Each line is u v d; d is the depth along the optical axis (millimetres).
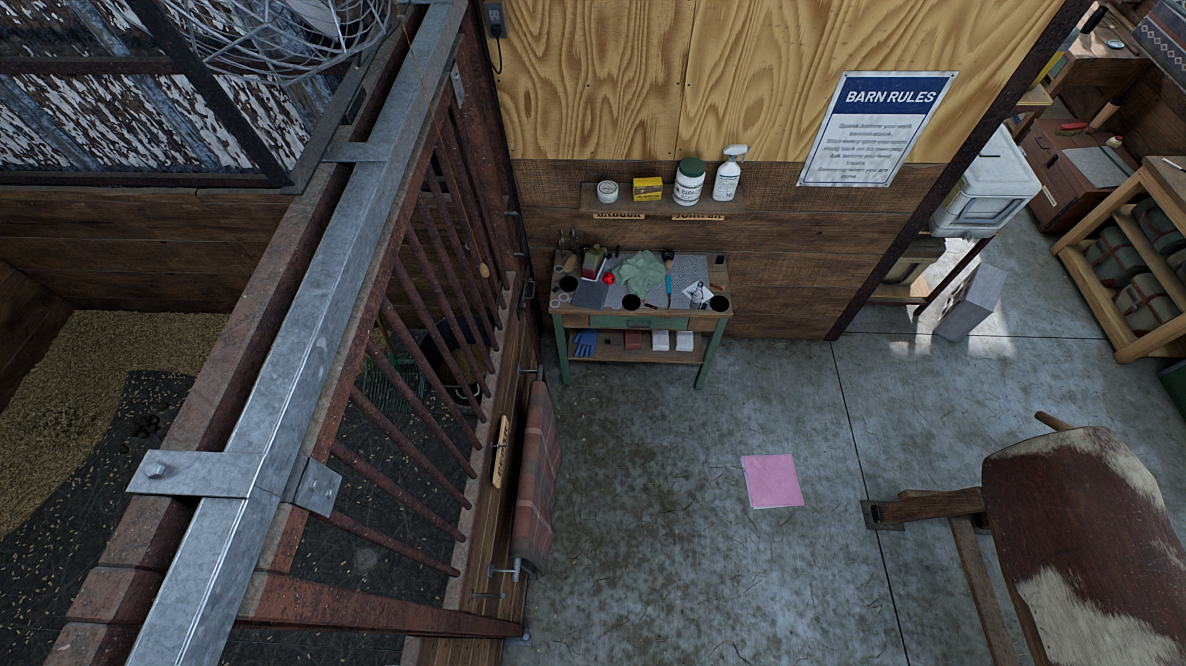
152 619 489
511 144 2067
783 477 2762
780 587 2474
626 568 2539
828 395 3025
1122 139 3490
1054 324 3254
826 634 2361
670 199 2137
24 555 2641
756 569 2520
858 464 2794
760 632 2373
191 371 3212
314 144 842
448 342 3090
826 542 2579
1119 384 3012
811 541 2584
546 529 2157
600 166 2142
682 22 1630
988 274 3037
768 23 1619
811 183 2157
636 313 2376
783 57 1709
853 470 2776
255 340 683
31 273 3041
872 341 3222
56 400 3019
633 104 1886
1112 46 3432
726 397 3037
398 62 1093
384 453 2892
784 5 1571
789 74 1758
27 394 3002
